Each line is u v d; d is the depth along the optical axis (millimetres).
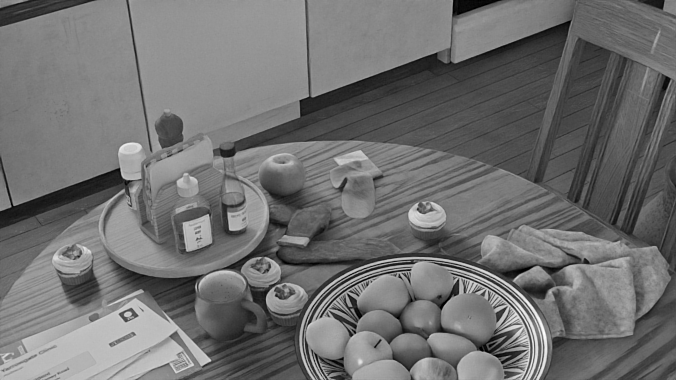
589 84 3691
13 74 2740
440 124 3483
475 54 3778
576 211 1816
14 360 1516
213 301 1501
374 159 1967
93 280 1684
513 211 1819
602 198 2100
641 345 1533
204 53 3082
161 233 1696
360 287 1576
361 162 1955
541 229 1763
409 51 3593
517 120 3494
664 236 1978
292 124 3502
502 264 1638
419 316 1492
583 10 2032
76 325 1587
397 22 3490
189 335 1570
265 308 1618
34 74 2777
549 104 2144
